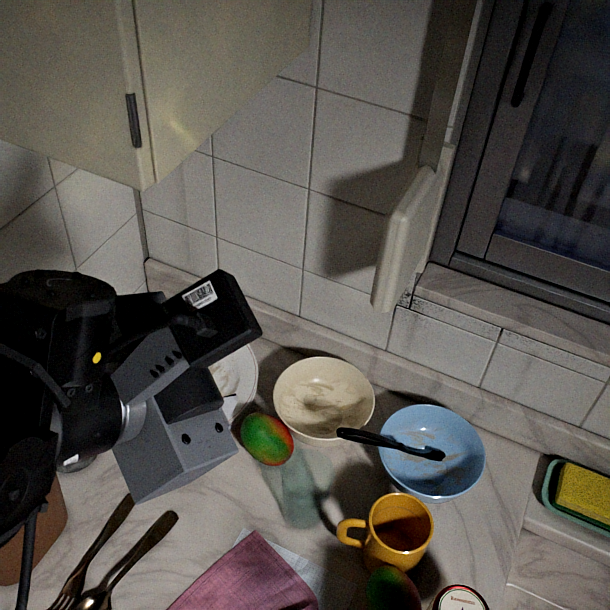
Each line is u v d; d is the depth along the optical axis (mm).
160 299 494
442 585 876
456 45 666
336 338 1064
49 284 387
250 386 1031
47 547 870
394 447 945
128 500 929
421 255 874
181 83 557
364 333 1054
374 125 805
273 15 664
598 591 984
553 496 958
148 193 1065
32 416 364
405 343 1027
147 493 452
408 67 739
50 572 859
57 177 885
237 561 880
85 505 923
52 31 496
